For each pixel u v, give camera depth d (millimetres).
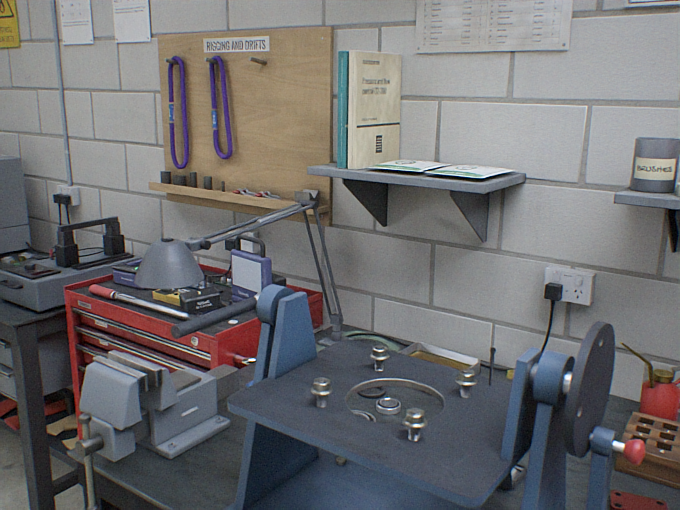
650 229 1551
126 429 1275
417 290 1964
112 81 2610
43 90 2903
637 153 1417
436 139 1832
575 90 1589
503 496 1224
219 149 2291
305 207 1680
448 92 1782
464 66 1741
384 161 1838
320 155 2053
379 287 2043
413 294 1975
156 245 1337
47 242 3127
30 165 3083
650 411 1468
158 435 1344
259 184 2228
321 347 1905
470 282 1855
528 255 1741
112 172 2726
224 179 2322
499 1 1648
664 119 1489
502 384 1101
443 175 1641
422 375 1131
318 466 1292
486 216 1775
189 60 2308
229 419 1493
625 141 1546
